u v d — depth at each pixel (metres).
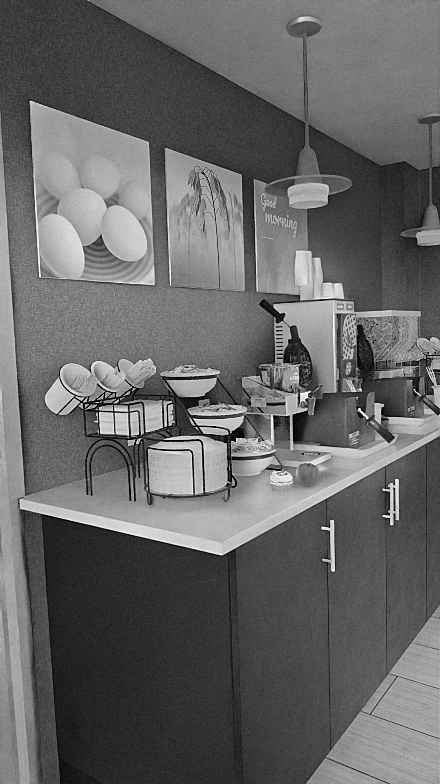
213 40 2.167
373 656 2.104
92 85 1.905
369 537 2.042
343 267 3.485
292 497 1.618
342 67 2.428
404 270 3.895
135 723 1.630
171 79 2.214
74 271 1.833
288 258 2.904
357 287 3.657
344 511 1.867
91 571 1.675
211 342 2.458
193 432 2.376
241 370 2.643
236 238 2.538
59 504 1.629
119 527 1.470
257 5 1.943
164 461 1.554
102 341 1.970
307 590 1.675
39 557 1.786
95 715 1.727
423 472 2.517
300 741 1.666
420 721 2.116
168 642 1.526
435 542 2.691
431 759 1.925
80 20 1.858
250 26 2.076
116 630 1.638
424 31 2.149
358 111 2.927
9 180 1.669
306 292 2.736
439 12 2.021
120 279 1.993
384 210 3.933
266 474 1.893
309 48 2.254
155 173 2.157
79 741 1.784
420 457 2.479
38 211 1.719
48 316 1.791
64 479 1.856
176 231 2.219
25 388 1.731
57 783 1.860
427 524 2.584
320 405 2.173
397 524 2.270
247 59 2.329
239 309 2.618
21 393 1.720
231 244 2.510
